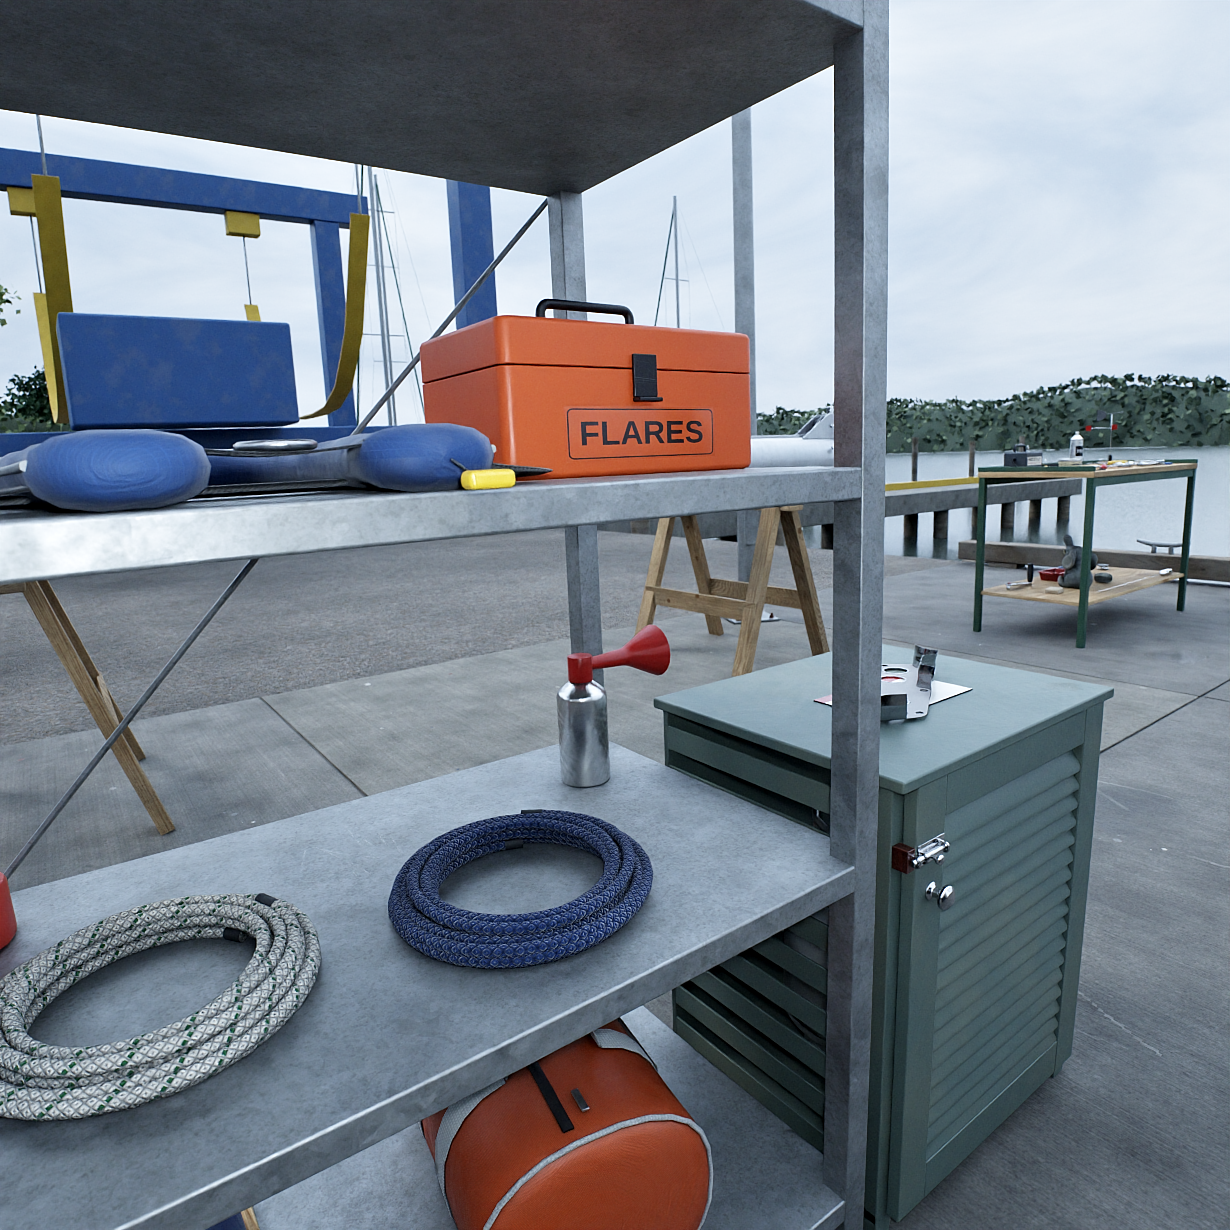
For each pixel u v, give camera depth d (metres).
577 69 0.725
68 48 0.634
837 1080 0.877
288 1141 0.500
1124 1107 1.166
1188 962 1.488
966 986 0.979
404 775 2.594
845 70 0.689
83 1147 0.496
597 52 0.695
